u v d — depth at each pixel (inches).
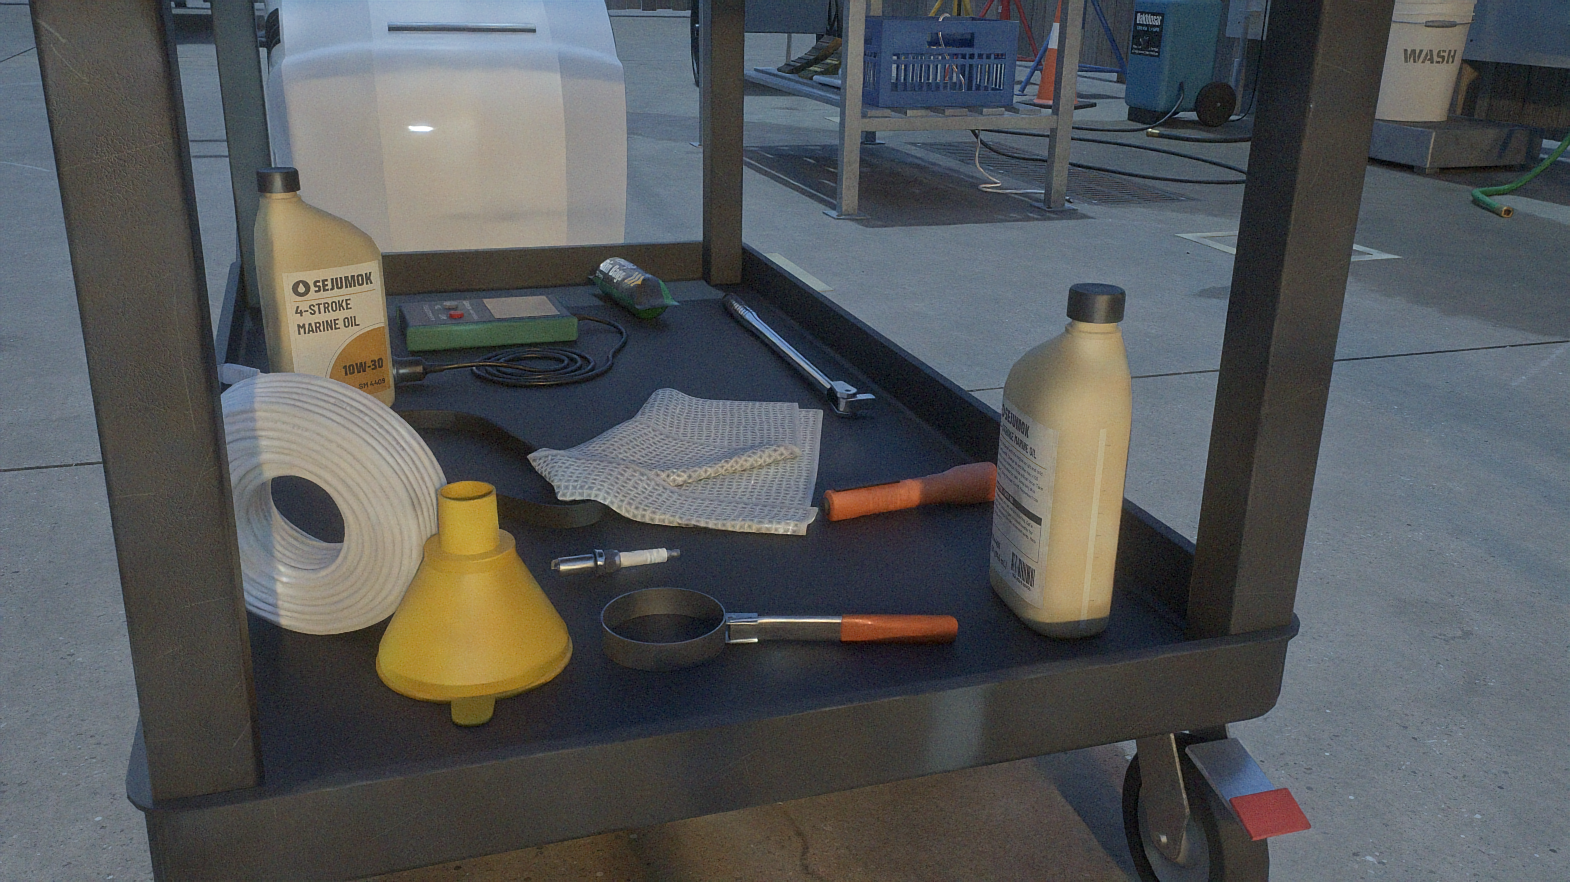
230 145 62.79
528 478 45.54
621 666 33.74
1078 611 35.18
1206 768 32.60
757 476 45.95
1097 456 33.79
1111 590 35.55
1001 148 178.57
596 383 55.71
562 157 82.19
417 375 54.53
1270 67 28.86
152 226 21.61
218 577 23.73
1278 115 28.74
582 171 84.13
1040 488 34.61
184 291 22.07
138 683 23.91
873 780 29.47
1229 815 32.37
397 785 25.82
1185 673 31.41
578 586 37.92
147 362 22.23
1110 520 34.56
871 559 40.10
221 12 60.96
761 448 46.83
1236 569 31.41
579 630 35.47
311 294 48.19
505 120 79.96
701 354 60.13
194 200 22.85
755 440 49.06
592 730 30.96
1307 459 30.88
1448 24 166.16
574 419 51.37
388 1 80.18
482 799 26.51
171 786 24.68
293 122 80.80
